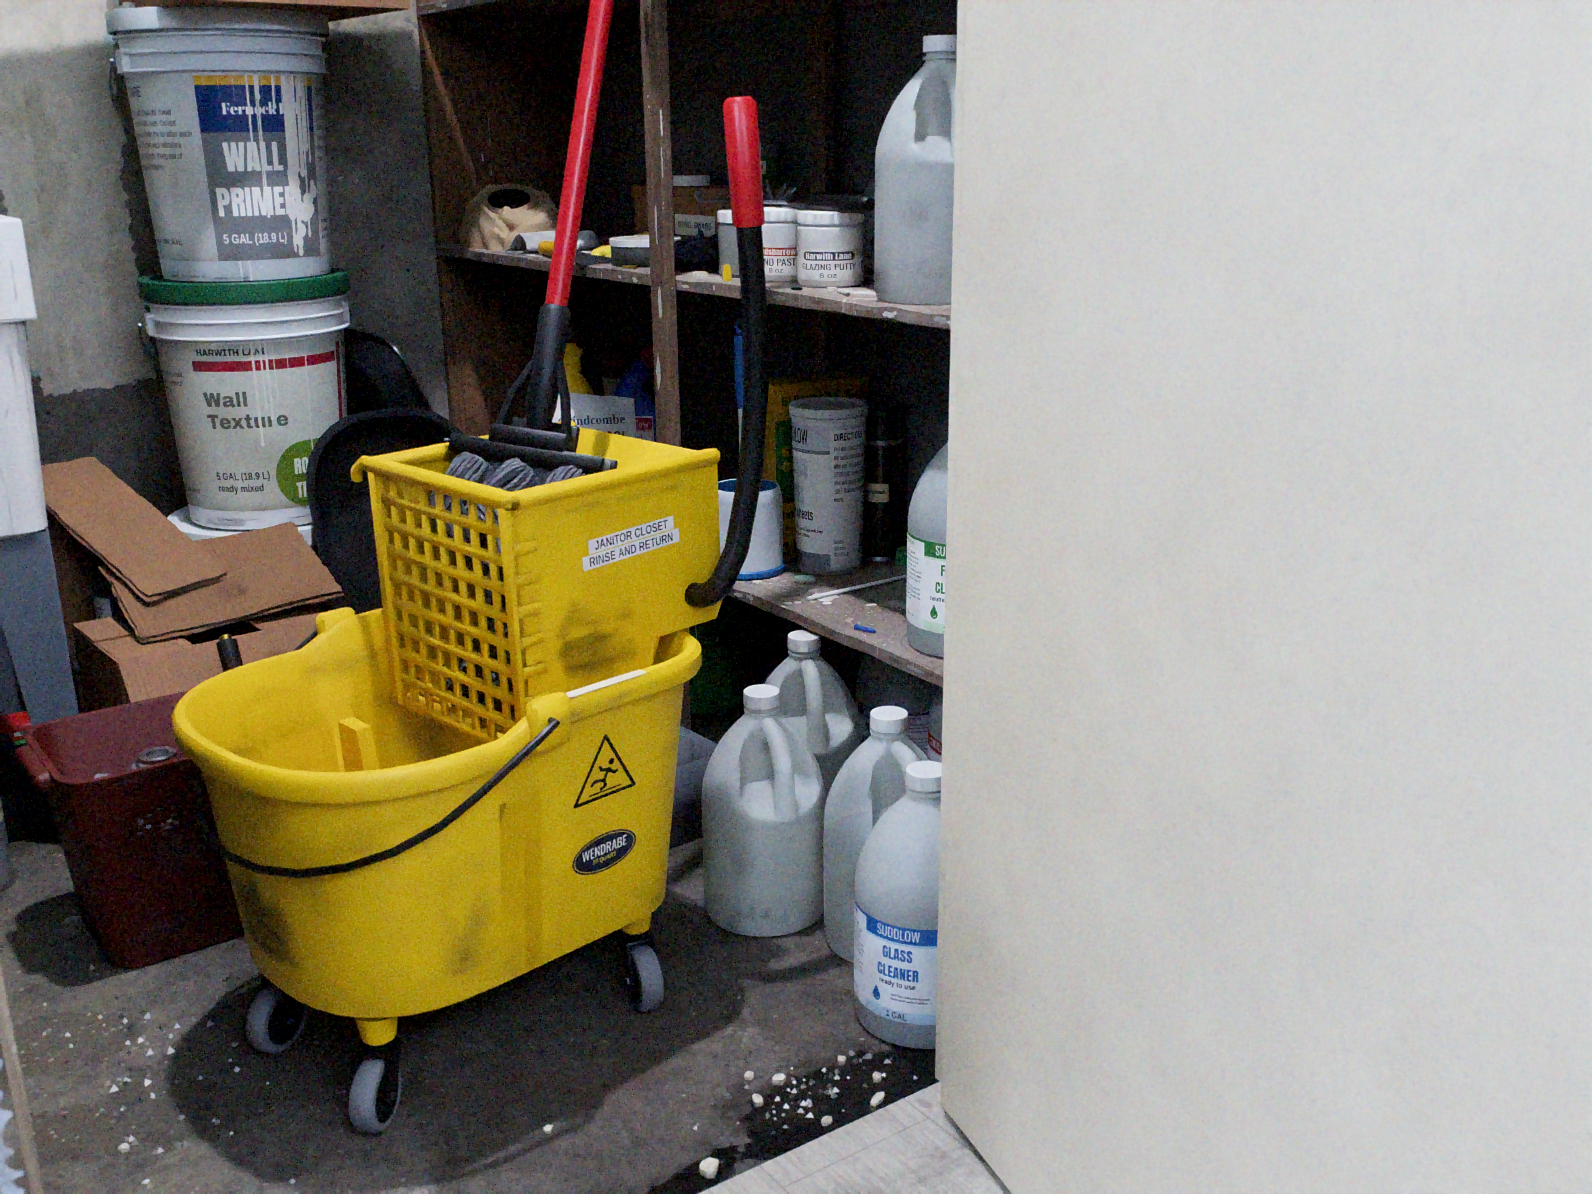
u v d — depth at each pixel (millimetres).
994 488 1265
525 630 1500
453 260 2859
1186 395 1002
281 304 2234
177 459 2691
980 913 1388
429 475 1541
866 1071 1602
